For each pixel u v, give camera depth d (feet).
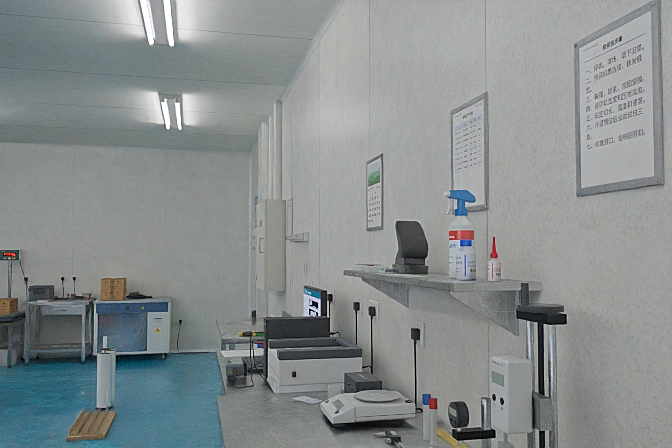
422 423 6.338
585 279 4.168
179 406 17.487
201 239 27.285
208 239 27.355
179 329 26.828
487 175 5.532
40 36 13.091
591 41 4.097
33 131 23.373
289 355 7.899
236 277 27.569
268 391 8.514
